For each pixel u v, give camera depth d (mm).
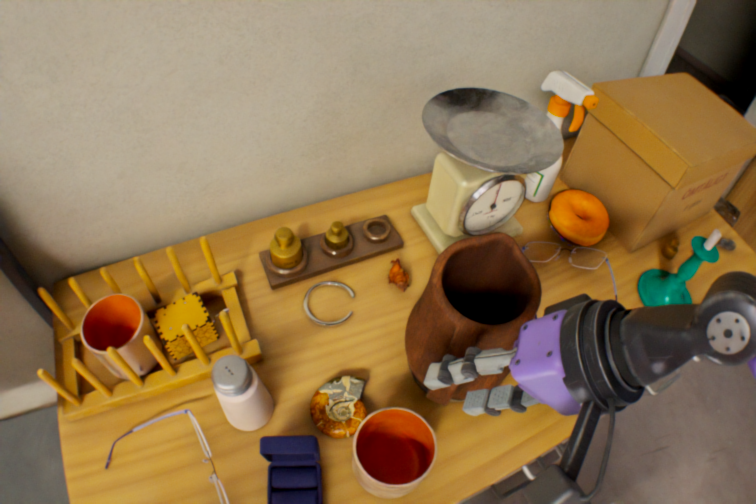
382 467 456
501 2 577
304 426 480
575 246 678
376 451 467
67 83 399
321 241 626
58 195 486
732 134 606
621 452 1283
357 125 638
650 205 621
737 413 1366
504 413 506
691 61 3492
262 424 466
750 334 163
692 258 560
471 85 675
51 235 519
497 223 662
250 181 625
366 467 455
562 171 783
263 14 455
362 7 501
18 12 318
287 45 497
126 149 494
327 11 486
